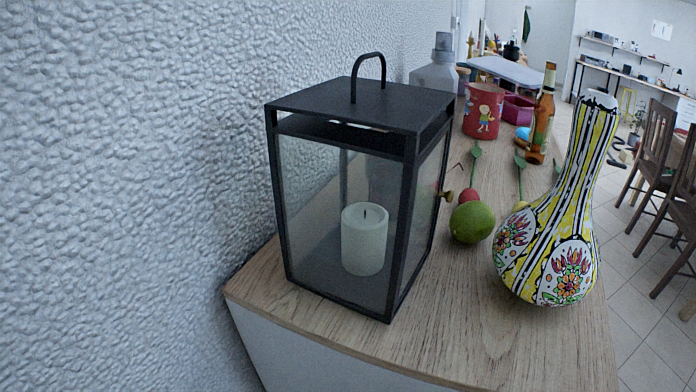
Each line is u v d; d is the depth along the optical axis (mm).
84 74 163
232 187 352
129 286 238
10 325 130
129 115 210
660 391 739
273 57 358
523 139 689
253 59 328
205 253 331
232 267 381
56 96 148
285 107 248
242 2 283
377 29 621
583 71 4023
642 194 2111
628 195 2096
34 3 112
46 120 145
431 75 761
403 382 282
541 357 256
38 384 146
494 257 324
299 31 388
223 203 344
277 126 267
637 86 3980
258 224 415
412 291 349
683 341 893
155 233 261
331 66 490
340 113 232
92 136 183
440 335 295
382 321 311
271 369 419
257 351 402
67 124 161
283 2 341
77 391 180
